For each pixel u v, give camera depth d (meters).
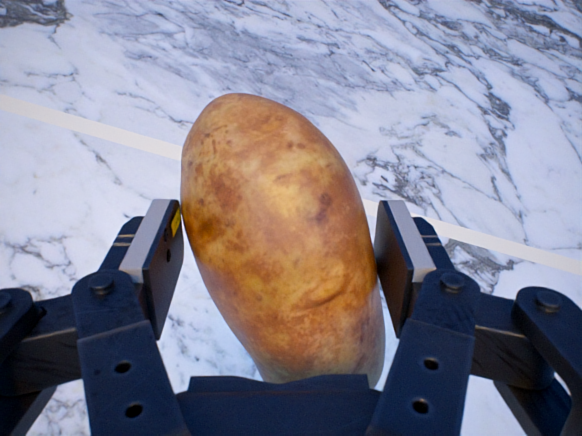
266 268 0.124
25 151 0.457
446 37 0.536
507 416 0.461
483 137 0.517
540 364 0.102
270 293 0.126
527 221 0.503
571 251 0.503
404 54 0.526
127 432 0.068
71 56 0.480
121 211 0.456
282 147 0.127
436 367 0.081
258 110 0.133
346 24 0.524
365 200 0.487
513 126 0.524
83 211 0.452
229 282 0.132
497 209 0.502
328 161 0.129
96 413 0.070
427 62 0.527
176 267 0.141
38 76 0.472
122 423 0.069
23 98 0.466
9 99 0.464
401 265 0.119
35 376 0.101
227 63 0.499
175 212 0.139
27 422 0.099
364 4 0.532
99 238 0.449
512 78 0.536
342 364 0.134
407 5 0.538
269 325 0.130
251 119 0.131
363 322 0.134
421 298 0.102
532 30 0.551
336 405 0.079
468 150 0.512
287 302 0.126
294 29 0.516
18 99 0.465
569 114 0.535
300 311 0.126
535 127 0.527
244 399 0.080
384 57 0.522
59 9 0.489
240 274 0.128
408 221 0.132
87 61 0.481
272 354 0.135
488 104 0.526
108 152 0.466
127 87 0.481
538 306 0.101
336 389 0.083
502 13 0.551
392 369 0.078
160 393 0.073
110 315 0.095
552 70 0.544
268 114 0.133
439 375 0.078
